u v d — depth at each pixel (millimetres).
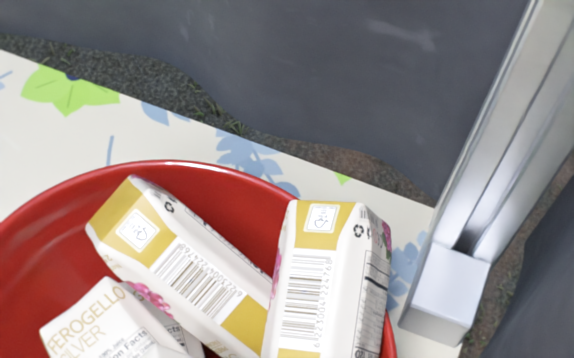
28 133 516
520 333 332
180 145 519
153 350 280
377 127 497
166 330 357
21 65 541
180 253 350
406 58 436
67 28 537
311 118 504
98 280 424
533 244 480
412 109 467
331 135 516
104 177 397
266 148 522
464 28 393
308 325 332
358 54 446
